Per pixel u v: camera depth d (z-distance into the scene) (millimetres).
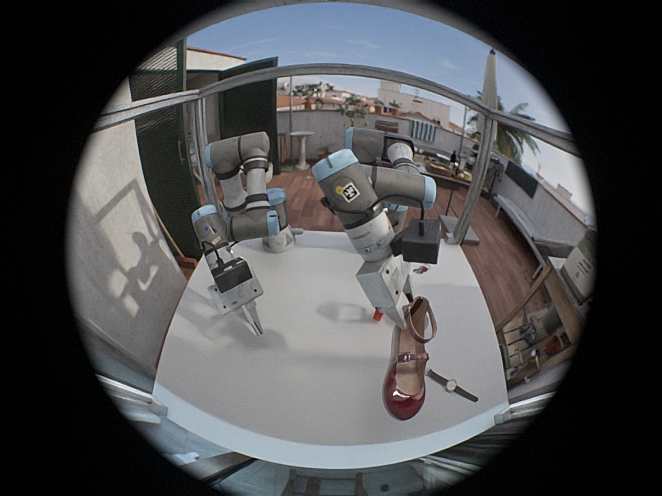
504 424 239
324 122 3035
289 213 2229
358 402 362
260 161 443
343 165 238
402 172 318
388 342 485
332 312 557
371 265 282
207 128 2581
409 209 2399
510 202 2256
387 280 267
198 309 521
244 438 252
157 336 873
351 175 243
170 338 420
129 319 621
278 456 228
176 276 1204
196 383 340
